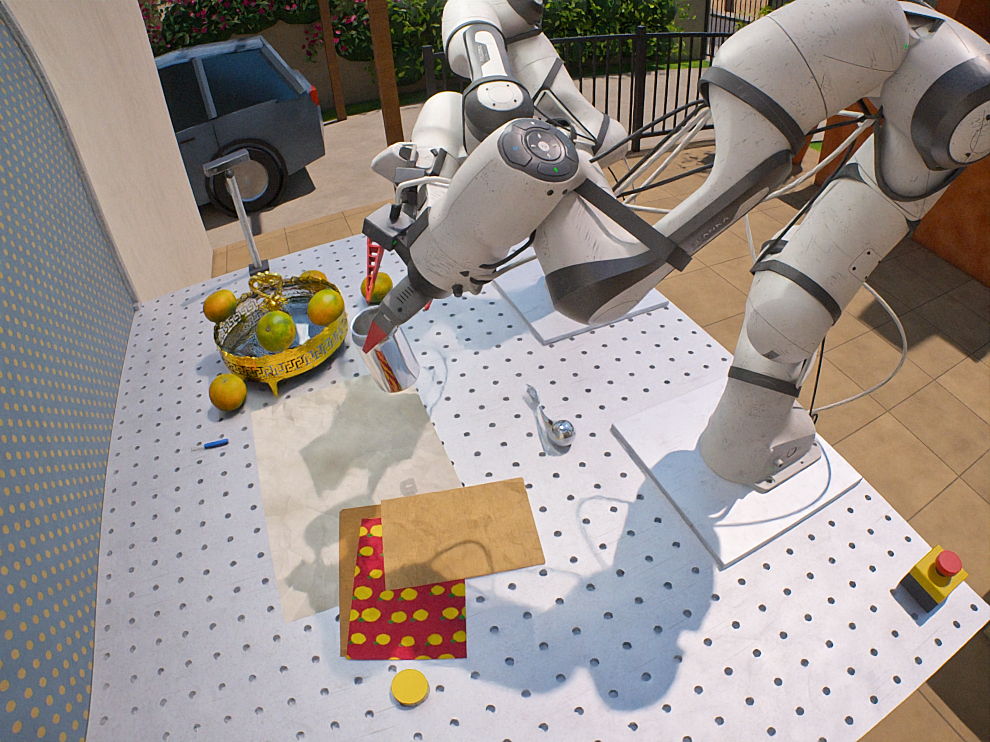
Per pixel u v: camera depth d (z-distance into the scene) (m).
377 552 0.816
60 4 1.290
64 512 0.732
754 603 0.715
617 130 1.094
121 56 1.816
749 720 0.589
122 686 0.628
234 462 0.964
